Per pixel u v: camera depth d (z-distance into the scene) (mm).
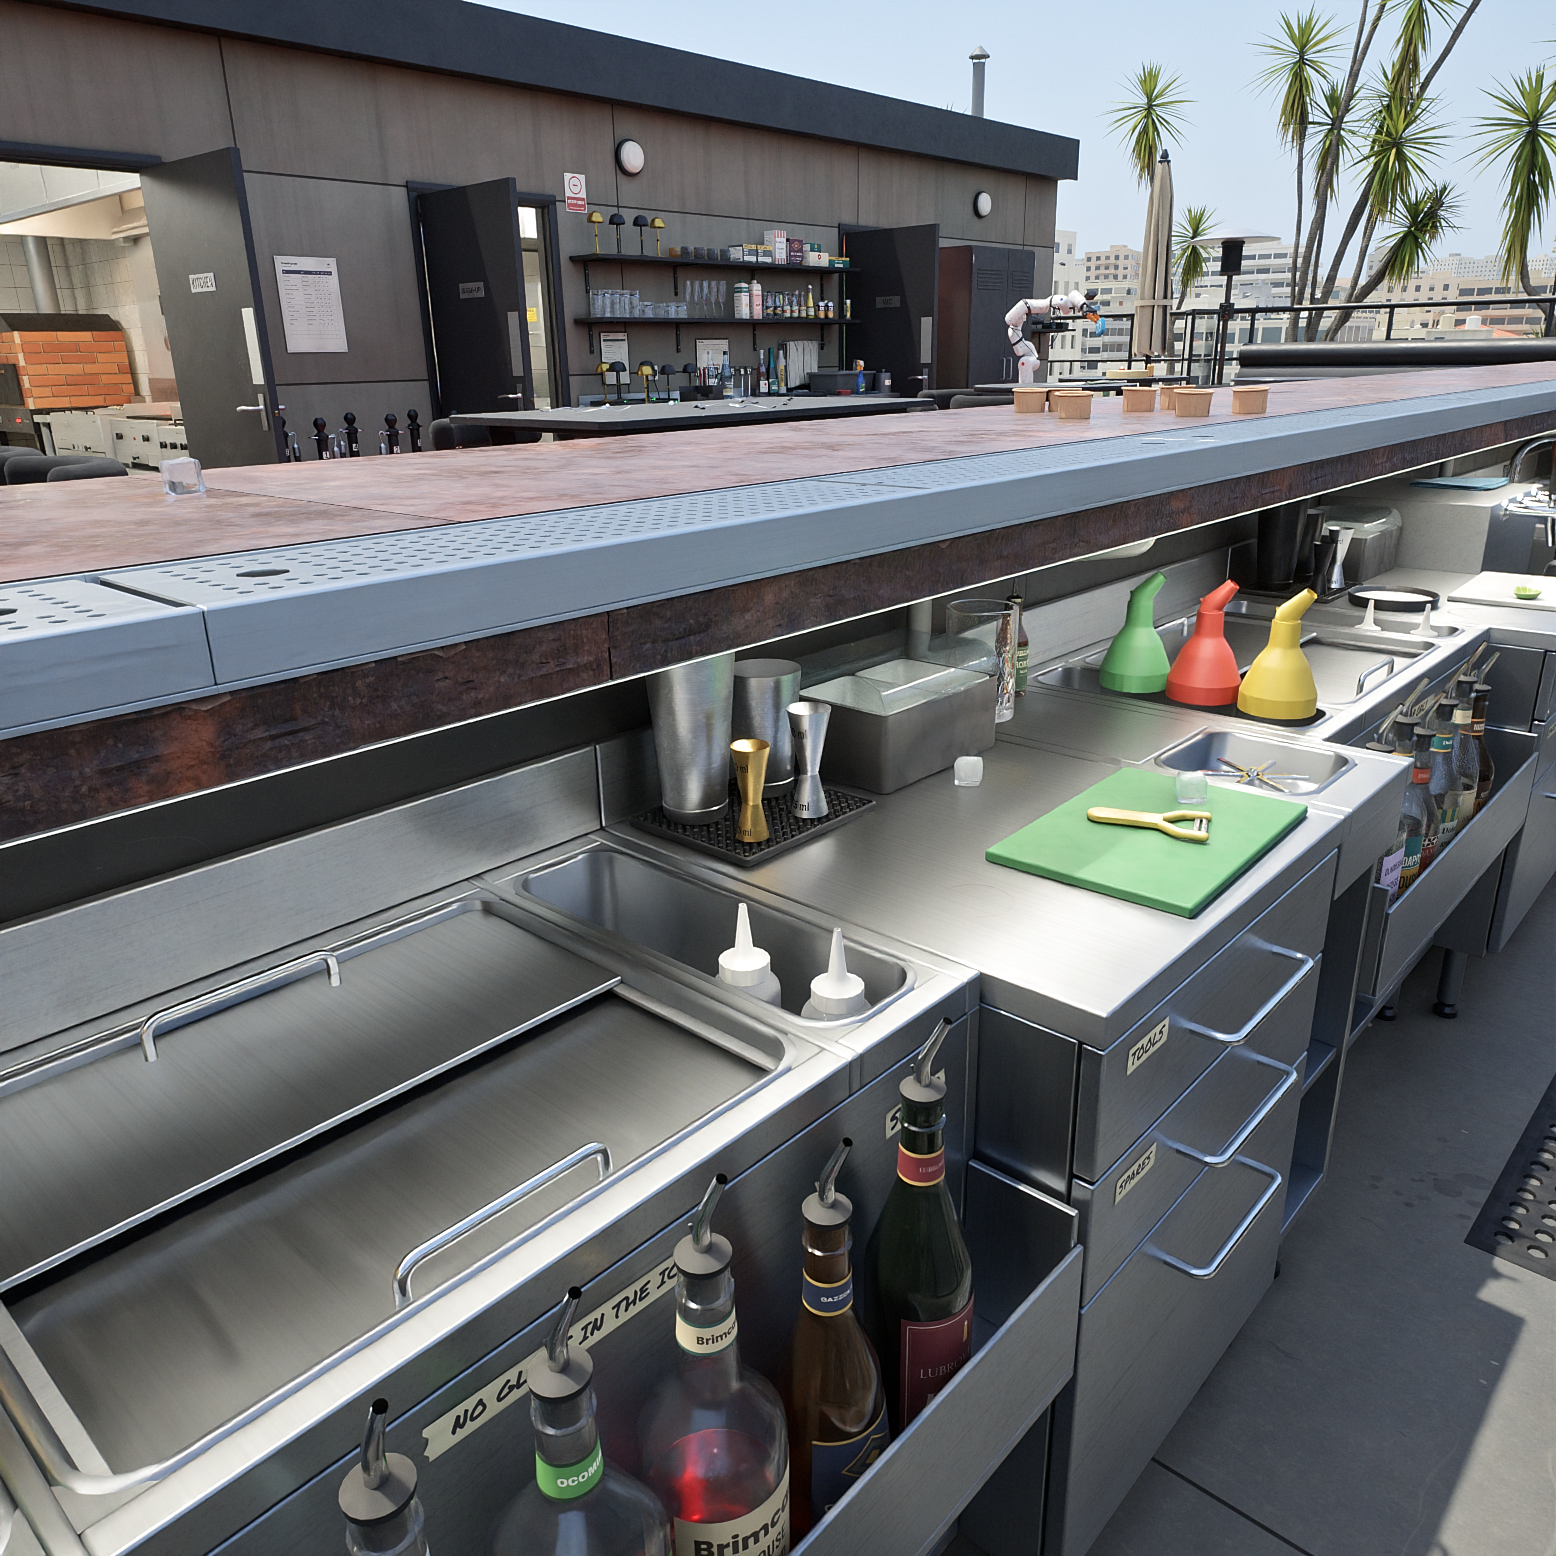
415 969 960
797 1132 779
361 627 604
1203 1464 1355
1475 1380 1457
